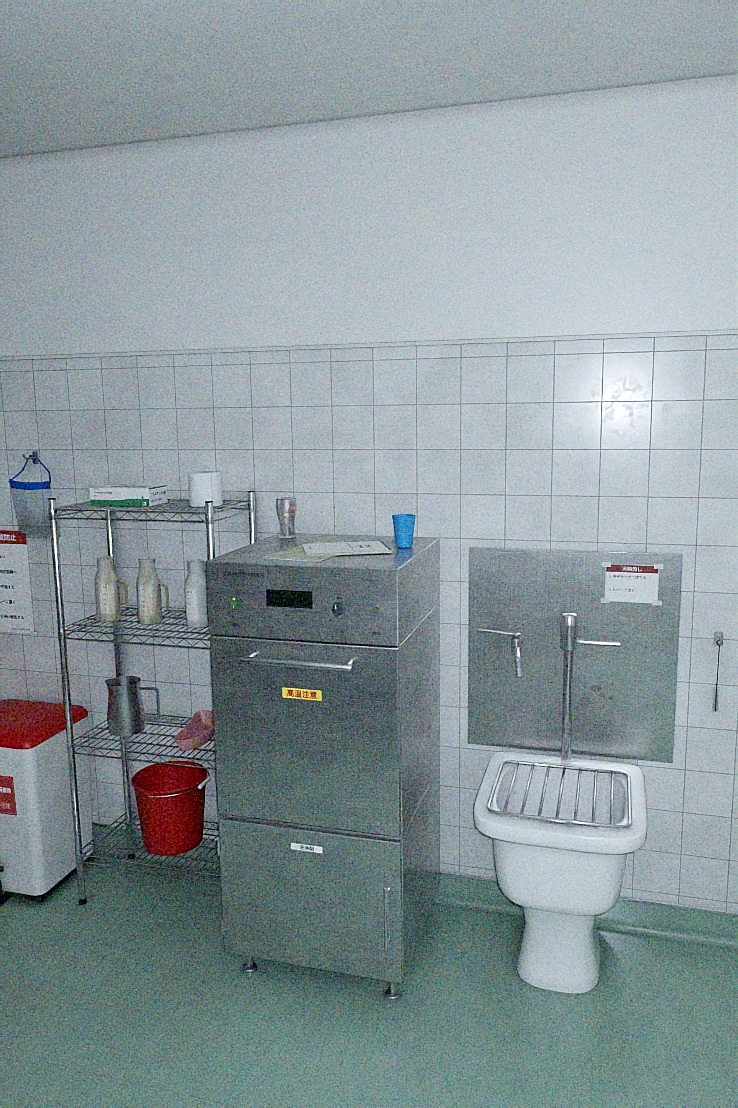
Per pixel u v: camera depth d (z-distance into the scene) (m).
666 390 2.618
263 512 3.064
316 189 2.820
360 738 2.417
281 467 3.016
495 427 2.782
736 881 2.803
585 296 2.639
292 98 2.567
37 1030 2.492
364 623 2.356
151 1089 2.269
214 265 2.963
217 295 2.978
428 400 2.830
